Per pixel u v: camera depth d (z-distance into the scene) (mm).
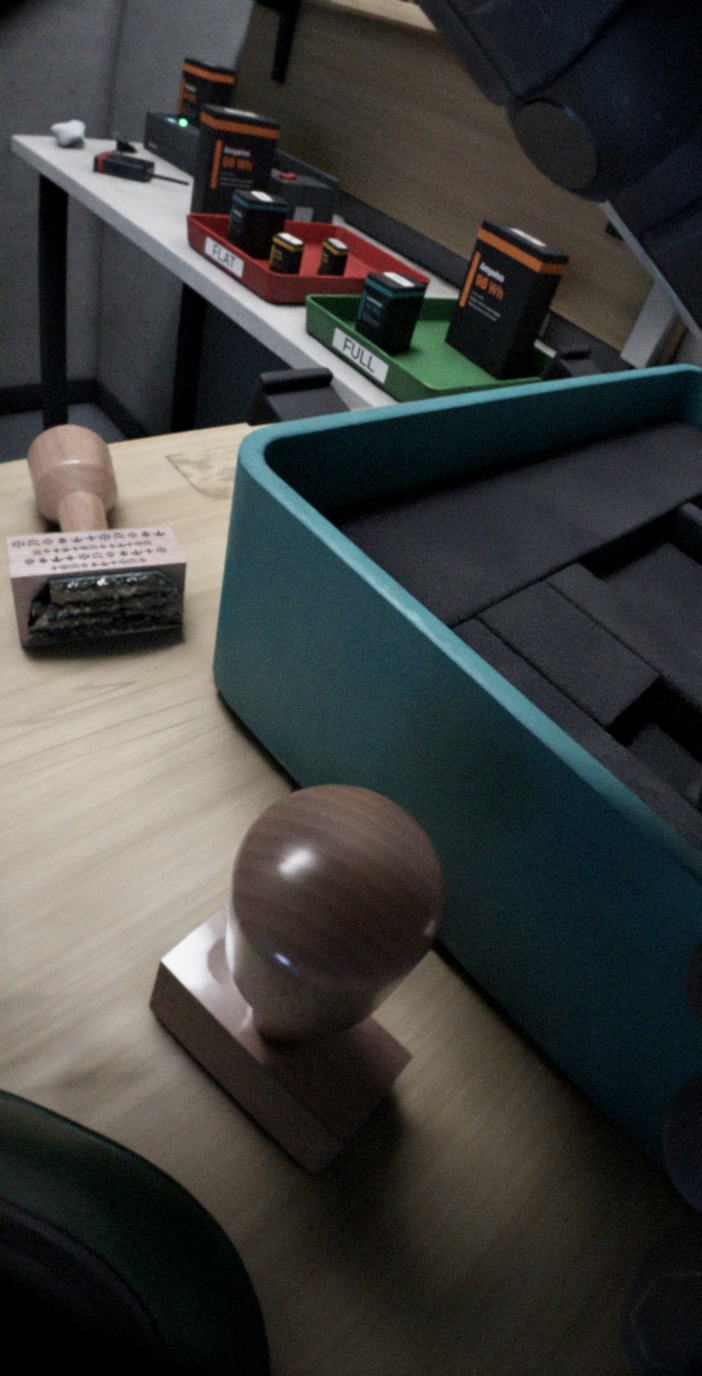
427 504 264
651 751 233
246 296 705
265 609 200
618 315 850
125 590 239
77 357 1884
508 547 261
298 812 112
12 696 222
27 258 1600
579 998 168
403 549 238
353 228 1066
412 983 200
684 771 231
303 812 112
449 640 158
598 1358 140
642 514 322
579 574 264
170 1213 106
